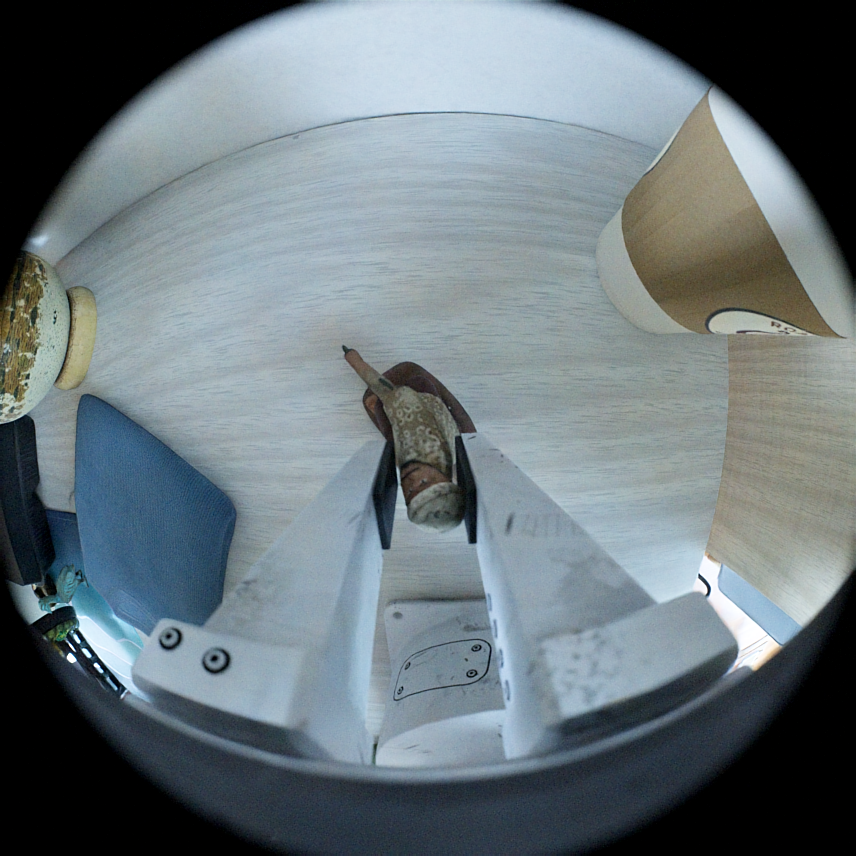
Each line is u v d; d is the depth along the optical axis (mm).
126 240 147
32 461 169
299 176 140
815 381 98
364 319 152
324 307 151
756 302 56
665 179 63
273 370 157
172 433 165
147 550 163
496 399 154
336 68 87
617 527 161
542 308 147
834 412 84
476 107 127
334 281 149
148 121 72
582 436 155
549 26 54
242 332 155
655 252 86
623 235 103
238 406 160
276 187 141
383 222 144
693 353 145
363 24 58
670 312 103
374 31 64
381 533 74
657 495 157
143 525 161
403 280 148
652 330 137
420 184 140
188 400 161
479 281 147
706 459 153
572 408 153
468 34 68
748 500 164
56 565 203
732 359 182
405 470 80
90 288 153
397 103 123
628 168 130
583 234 140
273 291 151
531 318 148
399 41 73
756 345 152
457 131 133
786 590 107
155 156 106
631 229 95
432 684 121
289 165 139
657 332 137
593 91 94
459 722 97
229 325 154
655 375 148
